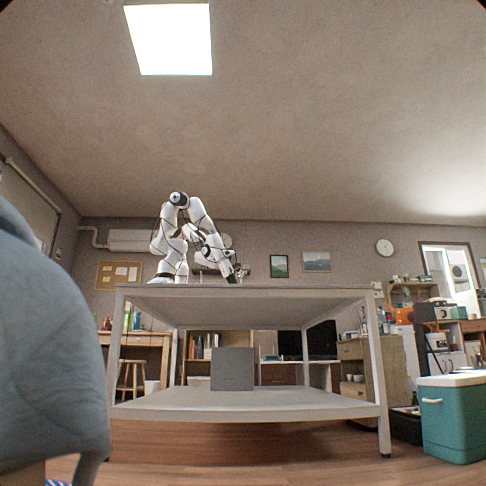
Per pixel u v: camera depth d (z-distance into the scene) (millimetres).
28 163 2884
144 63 1913
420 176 3224
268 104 2345
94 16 1625
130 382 3365
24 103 2212
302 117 2471
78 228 4008
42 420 190
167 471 1066
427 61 1905
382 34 1753
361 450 1307
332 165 3080
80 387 224
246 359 2194
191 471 1079
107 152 2860
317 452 1322
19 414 180
